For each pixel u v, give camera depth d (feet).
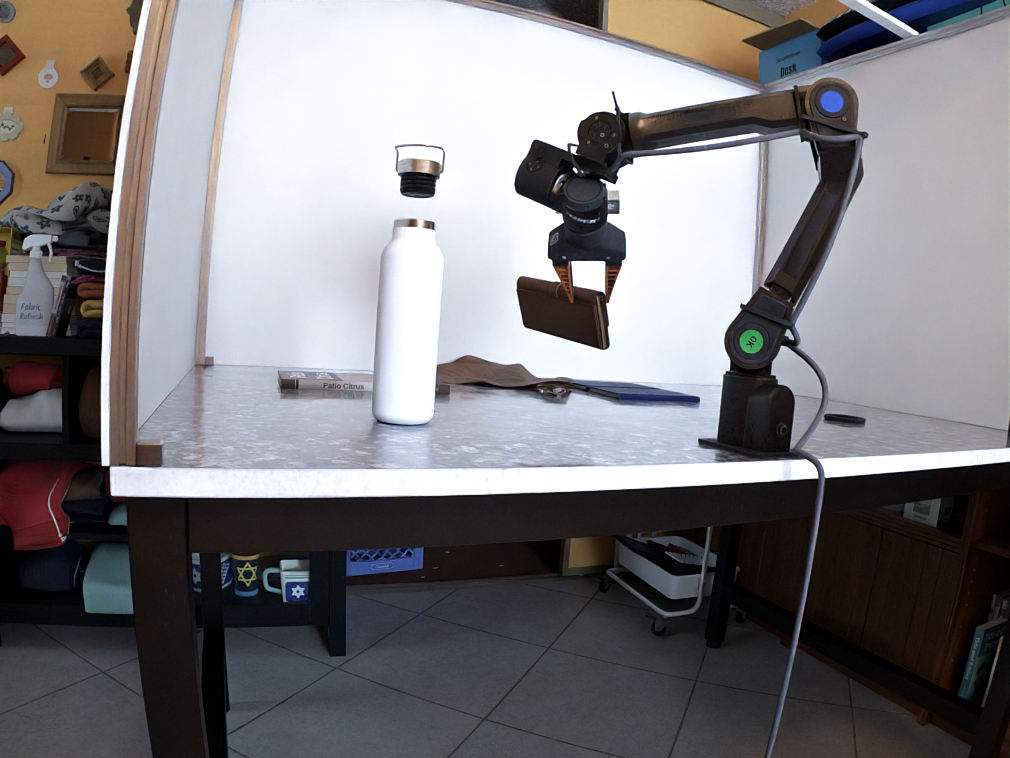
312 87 4.564
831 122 2.126
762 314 2.282
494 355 5.373
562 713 5.187
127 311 1.424
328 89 4.611
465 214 5.143
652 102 5.680
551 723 5.027
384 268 2.412
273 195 4.565
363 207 4.831
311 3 4.461
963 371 4.252
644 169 5.721
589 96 5.435
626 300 5.793
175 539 1.540
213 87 3.684
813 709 5.226
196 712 1.595
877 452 2.563
